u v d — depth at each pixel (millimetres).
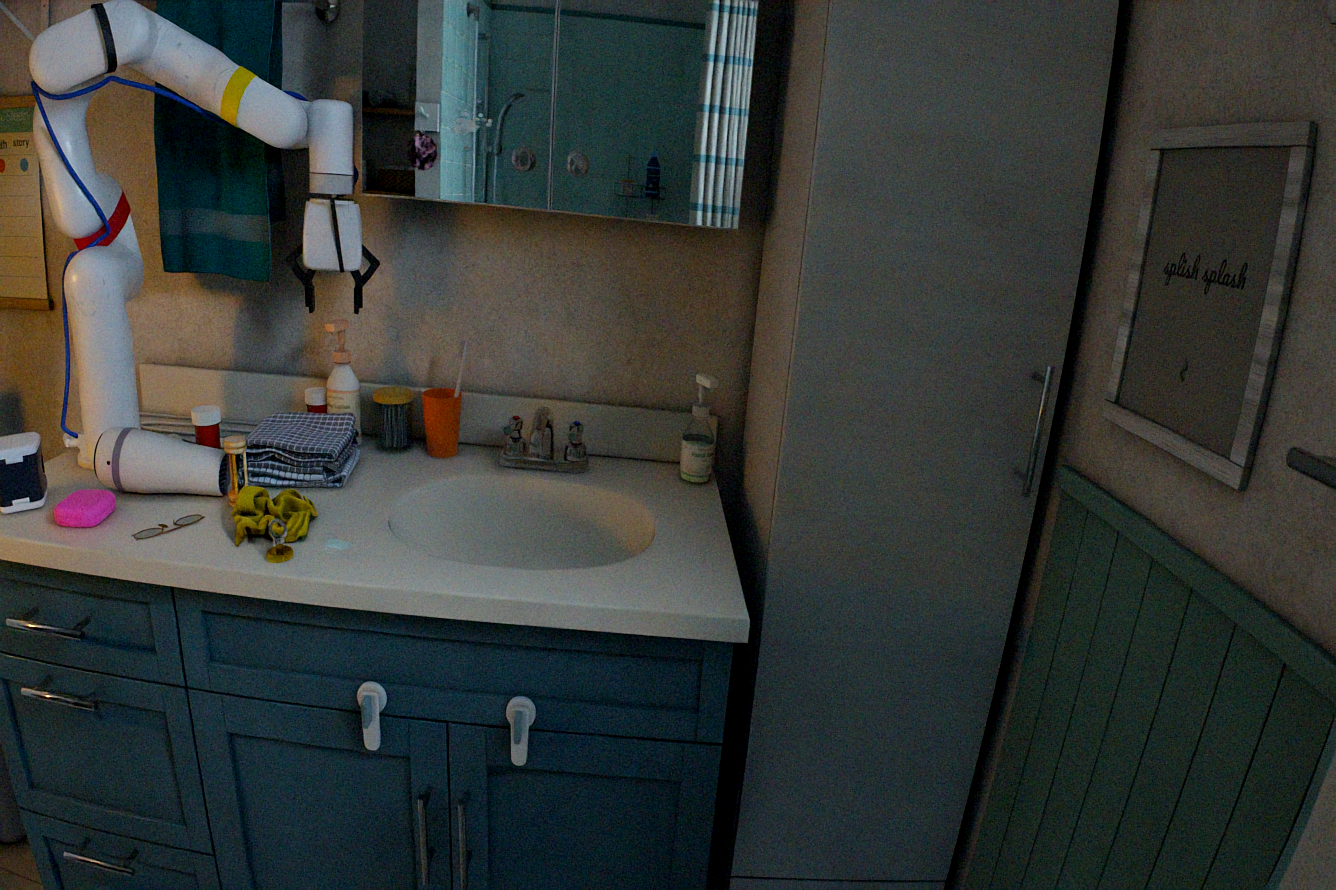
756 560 1183
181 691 956
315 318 1353
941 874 1243
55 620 936
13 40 1198
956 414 1030
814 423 1030
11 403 1381
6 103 1215
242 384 1360
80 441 1109
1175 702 762
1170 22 821
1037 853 1007
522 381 1391
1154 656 806
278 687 954
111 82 1231
